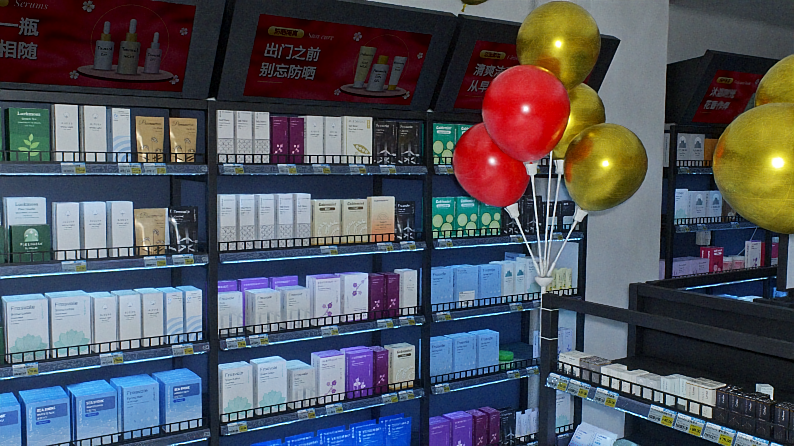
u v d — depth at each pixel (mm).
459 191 3753
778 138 1359
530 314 4063
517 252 3991
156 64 2469
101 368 2880
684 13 4625
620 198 2013
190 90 2570
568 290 3661
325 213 2933
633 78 3851
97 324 2501
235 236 2788
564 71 2040
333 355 2999
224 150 2693
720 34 4832
